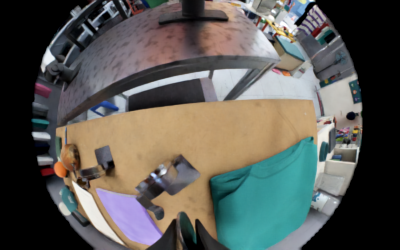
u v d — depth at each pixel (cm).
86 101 14.3
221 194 11.4
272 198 11.3
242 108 15.4
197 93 74.9
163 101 73.9
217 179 12.7
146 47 15.0
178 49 14.7
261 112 15.3
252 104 15.5
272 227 9.2
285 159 13.2
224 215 9.8
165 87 75.5
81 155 13.3
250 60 16.7
